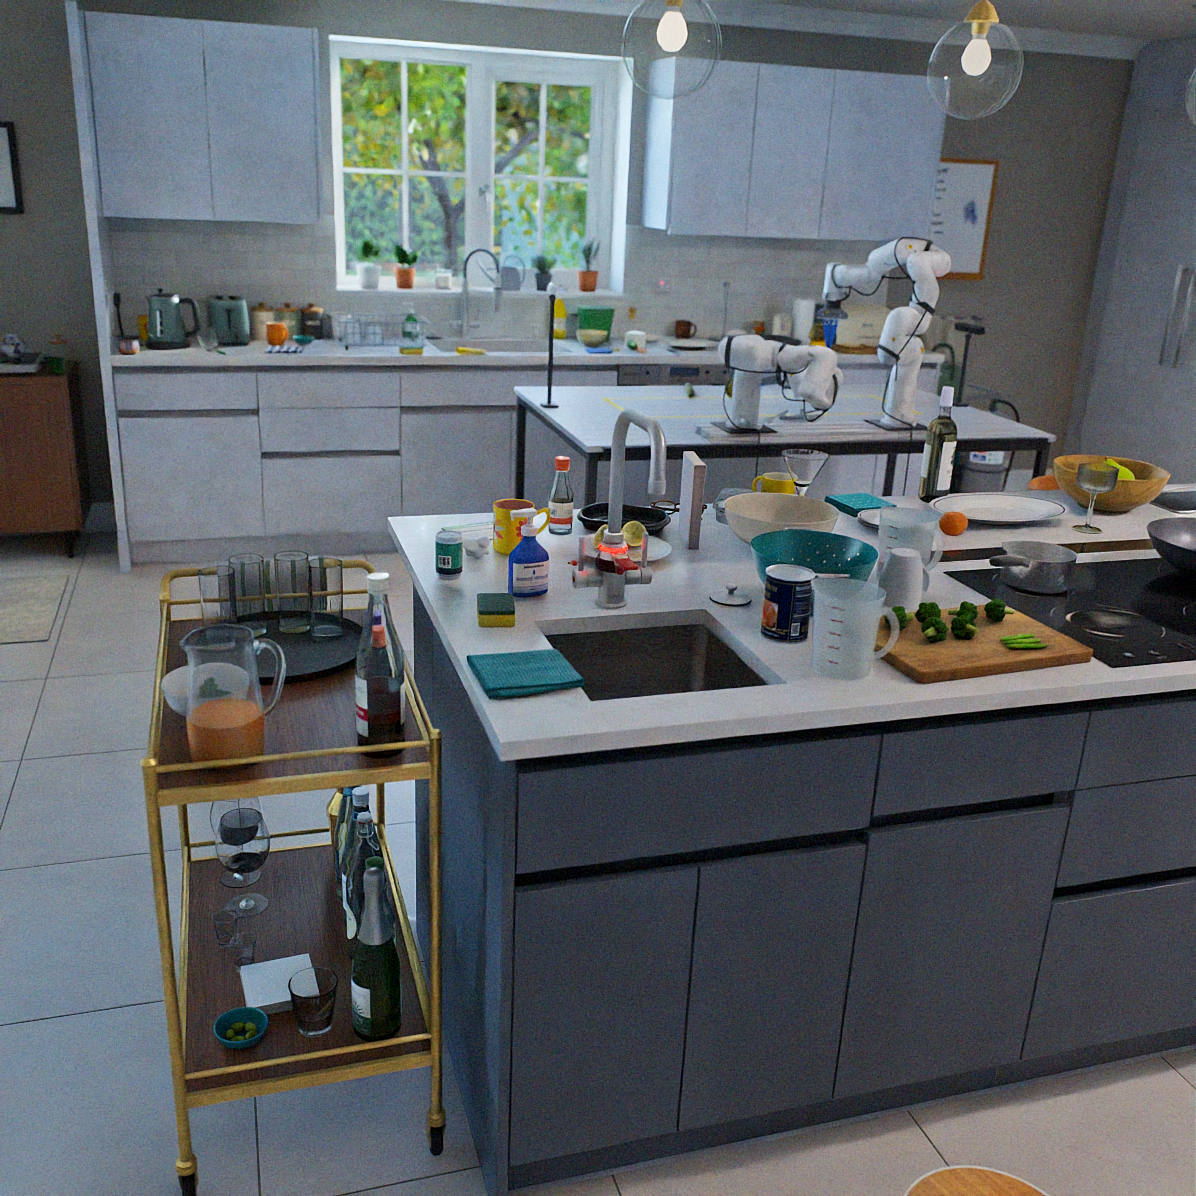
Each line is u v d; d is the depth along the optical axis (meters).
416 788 2.589
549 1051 1.899
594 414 4.411
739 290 6.078
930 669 1.922
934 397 5.100
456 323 5.630
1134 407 6.425
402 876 2.959
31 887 2.848
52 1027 2.397
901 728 1.907
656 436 1.914
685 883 1.867
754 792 1.847
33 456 4.925
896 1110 2.270
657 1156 2.125
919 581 2.250
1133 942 2.230
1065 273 6.625
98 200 4.643
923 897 2.030
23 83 4.862
